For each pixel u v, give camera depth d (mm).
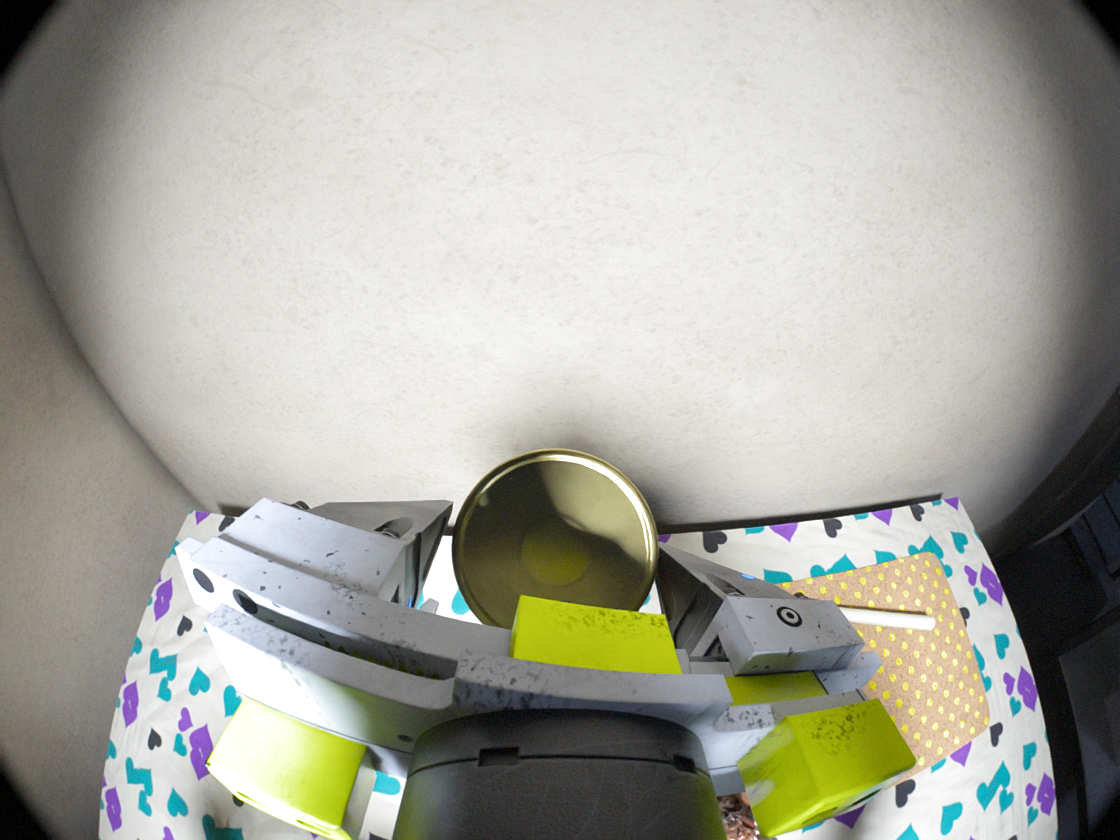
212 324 333
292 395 414
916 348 342
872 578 424
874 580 421
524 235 290
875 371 370
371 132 223
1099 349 274
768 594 104
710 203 265
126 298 288
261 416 441
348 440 470
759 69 185
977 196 206
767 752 54
